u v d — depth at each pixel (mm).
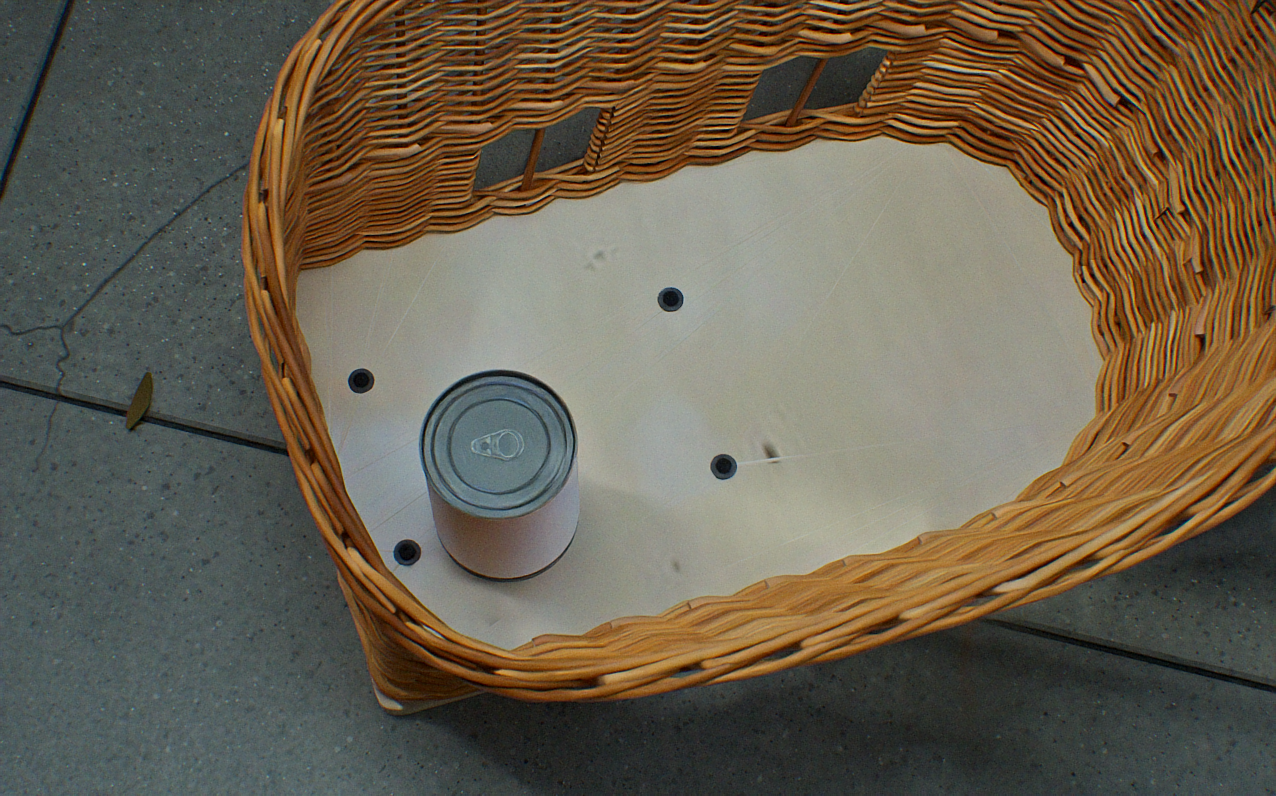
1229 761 1429
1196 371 1407
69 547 1470
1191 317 1439
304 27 1591
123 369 1509
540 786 1423
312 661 1447
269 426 1497
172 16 1593
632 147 1521
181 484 1484
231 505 1480
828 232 1530
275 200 1354
